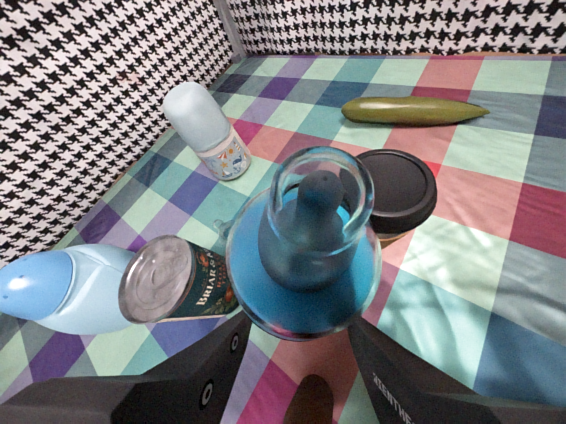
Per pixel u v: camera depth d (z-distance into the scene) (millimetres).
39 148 307
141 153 425
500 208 190
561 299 150
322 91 354
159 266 152
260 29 450
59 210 349
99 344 242
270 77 428
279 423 162
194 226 289
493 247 177
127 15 333
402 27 310
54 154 323
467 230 189
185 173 354
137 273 154
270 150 319
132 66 357
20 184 302
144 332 233
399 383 60
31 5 256
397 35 321
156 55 386
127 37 341
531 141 211
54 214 347
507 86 251
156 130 434
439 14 281
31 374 249
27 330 285
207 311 168
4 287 154
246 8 422
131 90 371
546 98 229
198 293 146
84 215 381
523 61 262
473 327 156
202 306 157
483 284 167
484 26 269
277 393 172
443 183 216
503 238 178
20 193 305
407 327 168
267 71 445
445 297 170
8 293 154
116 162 400
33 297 162
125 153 403
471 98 258
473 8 257
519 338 147
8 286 155
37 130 301
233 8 439
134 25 344
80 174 357
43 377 243
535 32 249
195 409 60
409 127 264
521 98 238
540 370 137
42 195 325
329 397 145
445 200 207
